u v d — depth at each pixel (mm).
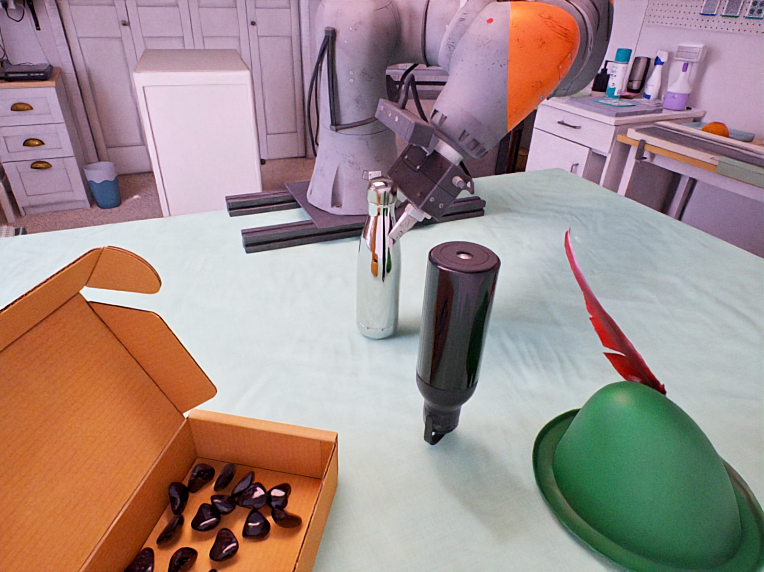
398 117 627
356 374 727
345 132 1040
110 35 3132
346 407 671
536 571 491
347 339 798
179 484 530
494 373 740
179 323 819
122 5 3084
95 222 2915
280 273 968
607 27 893
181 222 1151
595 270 1022
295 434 538
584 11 766
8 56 2942
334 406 671
